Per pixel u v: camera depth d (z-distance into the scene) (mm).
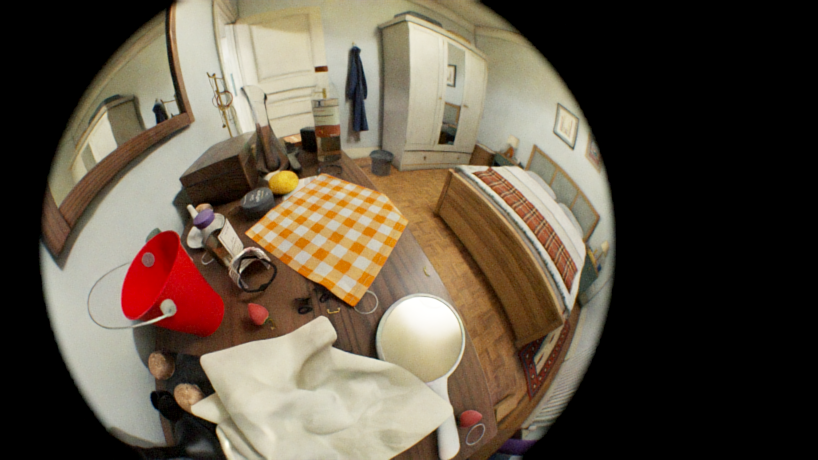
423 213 1564
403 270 231
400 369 134
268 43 864
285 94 1397
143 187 219
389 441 85
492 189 898
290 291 226
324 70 270
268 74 1166
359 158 2426
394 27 741
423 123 1587
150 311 93
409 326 172
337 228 289
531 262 571
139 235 208
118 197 149
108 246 125
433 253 1263
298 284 232
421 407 104
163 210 291
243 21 528
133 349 124
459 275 1108
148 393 102
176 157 337
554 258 443
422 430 78
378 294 213
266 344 163
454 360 136
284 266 253
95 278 88
